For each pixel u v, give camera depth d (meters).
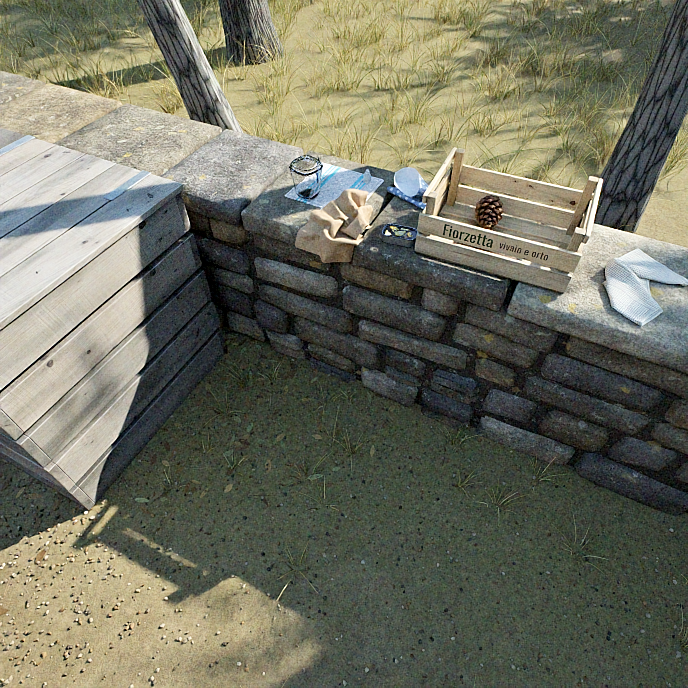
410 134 3.236
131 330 1.533
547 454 1.727
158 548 1.569
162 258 1.555
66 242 1.314
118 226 1.360
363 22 4.495
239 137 1.861
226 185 1.644
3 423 1.234
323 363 2.031
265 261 1.725
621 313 1.239
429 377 1.775
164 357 1.731
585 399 1.478
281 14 4.854
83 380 1.441
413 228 1.441
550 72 3.959
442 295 1.428
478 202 1.461
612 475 1.632
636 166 2.252
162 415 1.843
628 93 3.579
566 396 1.489
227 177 1.676
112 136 1.869
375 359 1.807
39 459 1.380
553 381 1.503
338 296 1.692
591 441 1.572
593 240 1.446
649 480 1.600
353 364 1.922
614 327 1.220
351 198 1.489
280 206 1.564
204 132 1.888
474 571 1.525
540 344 1.374
